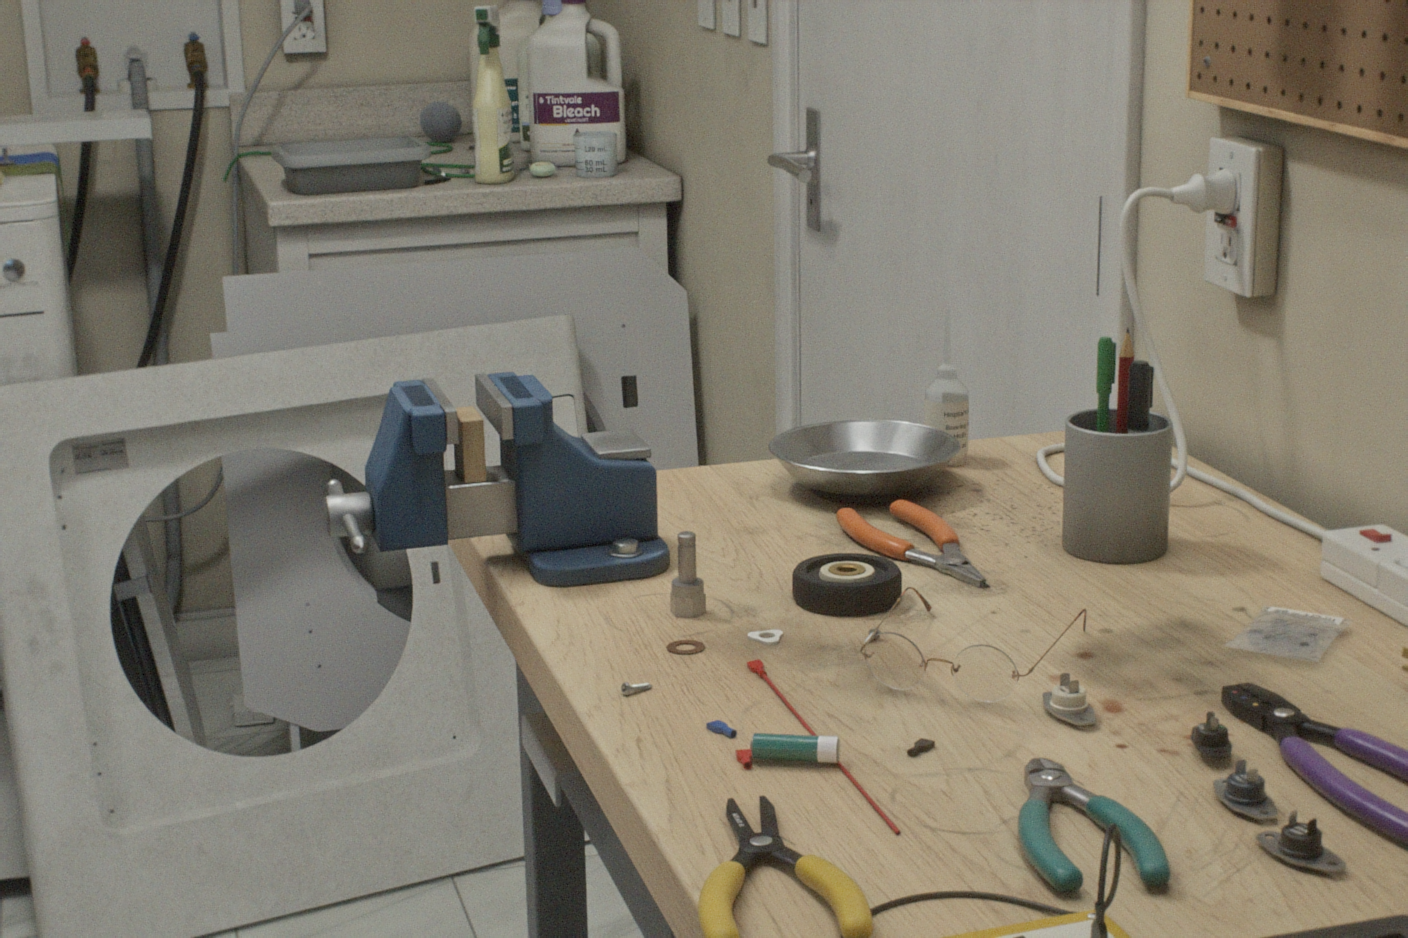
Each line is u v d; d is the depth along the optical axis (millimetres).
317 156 3193
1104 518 1566
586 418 3330
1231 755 1252
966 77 2264
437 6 3780
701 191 3253
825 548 1620
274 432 3013
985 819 1177
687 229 3347
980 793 1209
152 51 3754
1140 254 1926
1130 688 1350
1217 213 1727
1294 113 1613
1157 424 1600
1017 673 1316
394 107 3787
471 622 3110
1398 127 1489
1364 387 1607
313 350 2988
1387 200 1556
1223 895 1090
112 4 3716
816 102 2723
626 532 1588
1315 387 1671
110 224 3724
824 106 2696
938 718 1311
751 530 1664
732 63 3041
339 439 3056
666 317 3298
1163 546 1587
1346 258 1613
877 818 1181
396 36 3774
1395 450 1576
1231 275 1725
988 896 1089
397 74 3791
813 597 1484
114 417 2870
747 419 3135
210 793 2994
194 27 3763
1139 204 1919
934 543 1624
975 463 1827
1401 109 1483
